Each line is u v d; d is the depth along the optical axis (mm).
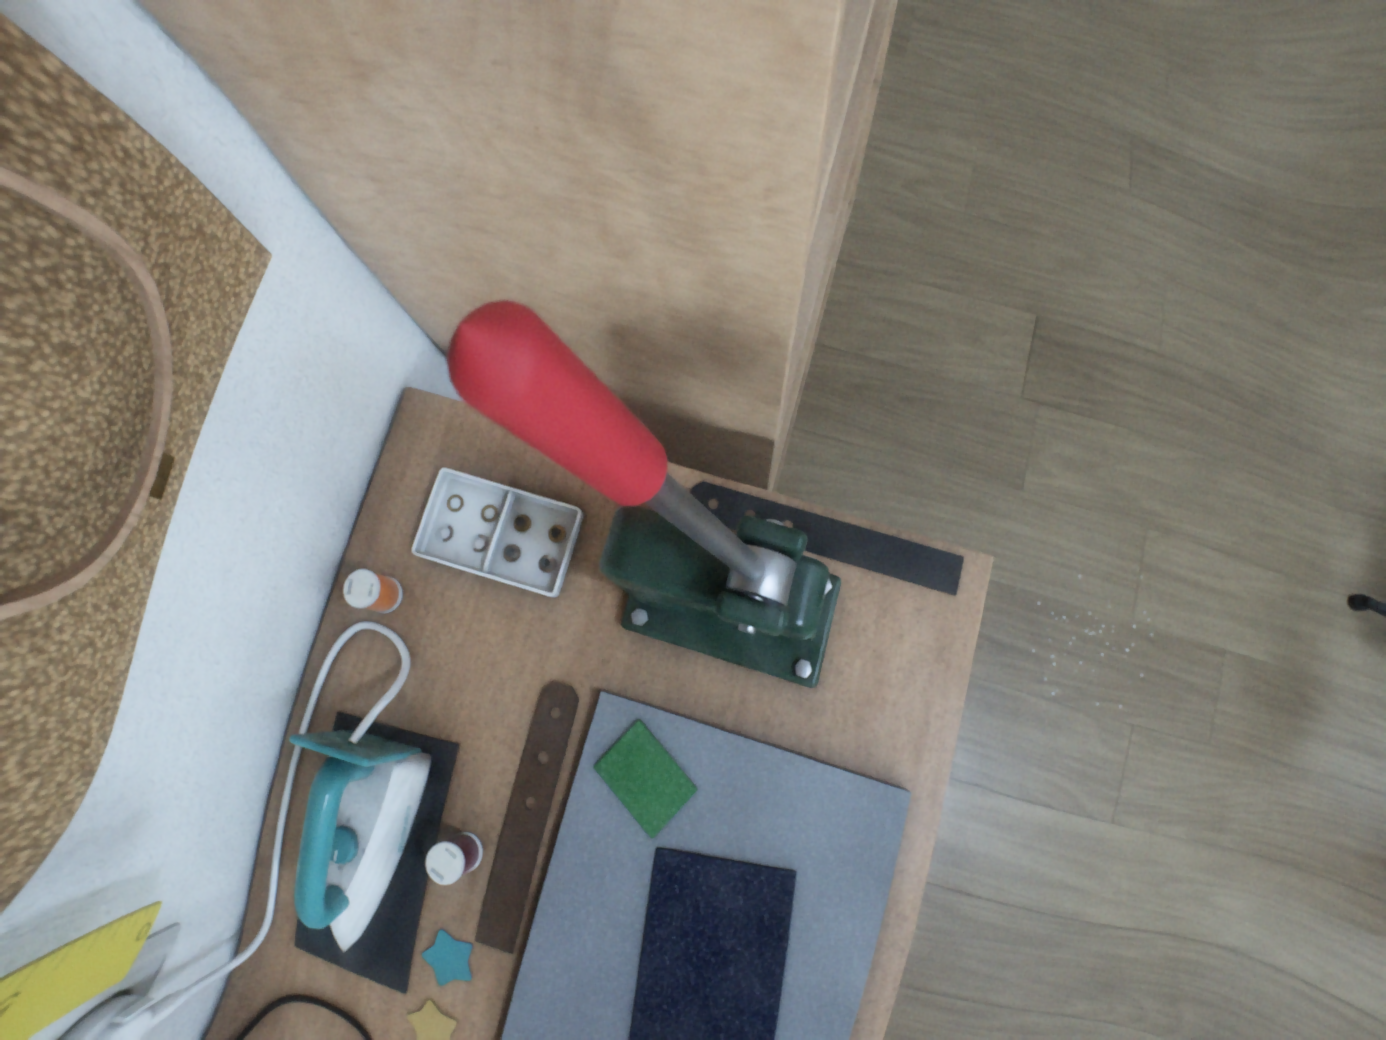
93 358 321
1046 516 1499
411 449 644
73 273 304
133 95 325
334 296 539
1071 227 1628
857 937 542
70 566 315
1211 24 1748
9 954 397
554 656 604
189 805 488
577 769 574
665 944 544
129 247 299
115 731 403
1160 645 1438
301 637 607
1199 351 1559
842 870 552
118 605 373
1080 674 1434
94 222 283
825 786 565
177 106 344
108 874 424
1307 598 1439
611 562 428
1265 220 1625
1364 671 1403
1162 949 1313
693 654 600
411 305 610
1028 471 1519
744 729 587
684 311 470
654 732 577
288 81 338
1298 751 1376
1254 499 1488
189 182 349
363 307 579
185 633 460
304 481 562
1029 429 1537
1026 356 1569
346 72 325
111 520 356
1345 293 1579
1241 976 1296
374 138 380
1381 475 1487
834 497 1523
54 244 296
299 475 554
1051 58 1730
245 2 289
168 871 473
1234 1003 1287
